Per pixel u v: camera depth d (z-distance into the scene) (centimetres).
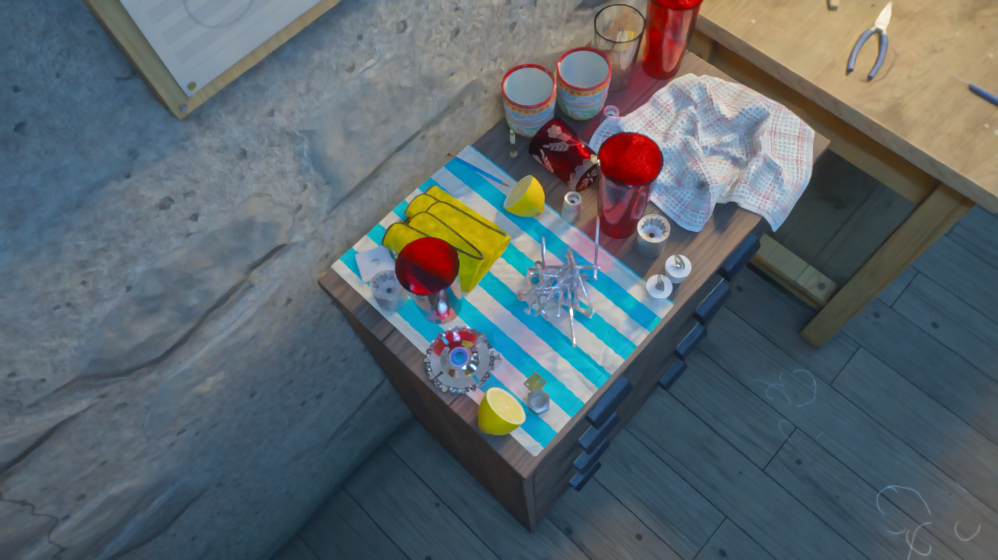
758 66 138.1
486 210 108.3
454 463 191.3
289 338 119.2
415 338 100.0
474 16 101.1
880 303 206.5
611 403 107.7
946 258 211.8
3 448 84.8
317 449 159.9
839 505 183.7
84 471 99.8
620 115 115.1
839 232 192.2
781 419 193.4
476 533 183.7
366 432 177.2
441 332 100.3
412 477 190.2
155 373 97.8
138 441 105.1
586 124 114.5
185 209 82.5
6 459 86.4
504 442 93.6
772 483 186.5
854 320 204.6
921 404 193.9
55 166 66.5
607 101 116.3
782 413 194.1
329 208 104.1
